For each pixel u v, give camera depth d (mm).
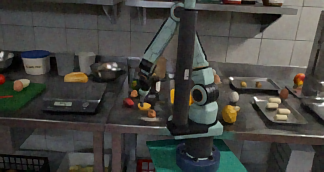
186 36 787
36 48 1715
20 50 1724
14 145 1168
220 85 1532
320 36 1336
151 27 1645
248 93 1461
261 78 1649
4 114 1117
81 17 1639
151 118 1145
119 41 1681
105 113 1168
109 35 1671
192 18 771
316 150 1899
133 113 1180
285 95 1384
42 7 1627
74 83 1357
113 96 1339
